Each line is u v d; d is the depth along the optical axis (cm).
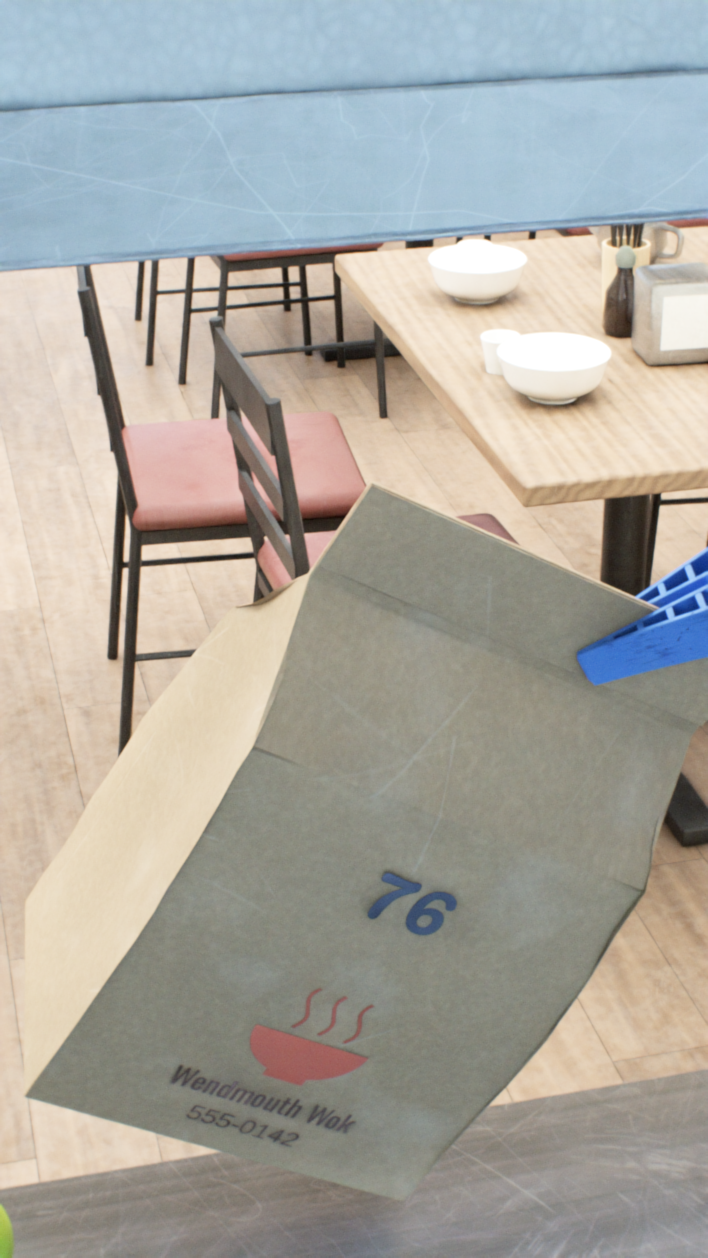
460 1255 95.5
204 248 47.8
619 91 48.4
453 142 48.0
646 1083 106.7
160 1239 96.6
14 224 46.4
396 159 47.8
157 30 45.5
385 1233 96.9
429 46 47.2
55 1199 99.2
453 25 47.1
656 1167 100.8
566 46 48.0
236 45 46.1
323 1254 95.6
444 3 46.8
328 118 47.0
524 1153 101.9
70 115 45.5
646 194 49.7
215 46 46.0
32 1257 95.6
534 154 48.6
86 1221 97.8
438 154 48.0
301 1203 98.8
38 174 46.0
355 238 48.5
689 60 48.9
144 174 46.6
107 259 47.2
